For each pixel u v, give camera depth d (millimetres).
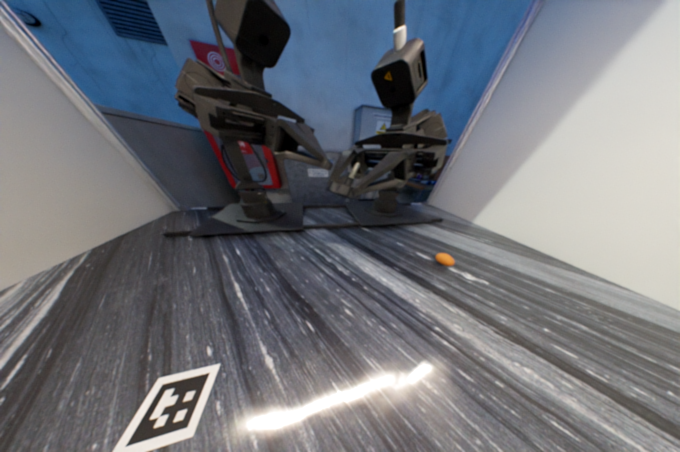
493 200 697
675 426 195
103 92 1902
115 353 230
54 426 169
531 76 541
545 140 527
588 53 432
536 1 492
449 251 537
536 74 529
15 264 328
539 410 201
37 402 183
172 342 246
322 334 270
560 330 301
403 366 235
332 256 474
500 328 297
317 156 188
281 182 1653
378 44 1136
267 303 318
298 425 179
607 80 410
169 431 170
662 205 364
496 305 345
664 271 370
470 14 1135
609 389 224
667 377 241
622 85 392
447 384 219
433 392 211
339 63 1158
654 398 218
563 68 475
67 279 343
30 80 375
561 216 513
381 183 185
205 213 715
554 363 250
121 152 535
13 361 215
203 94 130
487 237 654
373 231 644
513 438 179
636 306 364
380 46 1145
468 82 1433
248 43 135
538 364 247
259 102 167
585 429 188
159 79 1929
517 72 574
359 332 276
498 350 262
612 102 407
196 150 1376
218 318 285
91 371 210
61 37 1601
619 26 387
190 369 218
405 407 197
